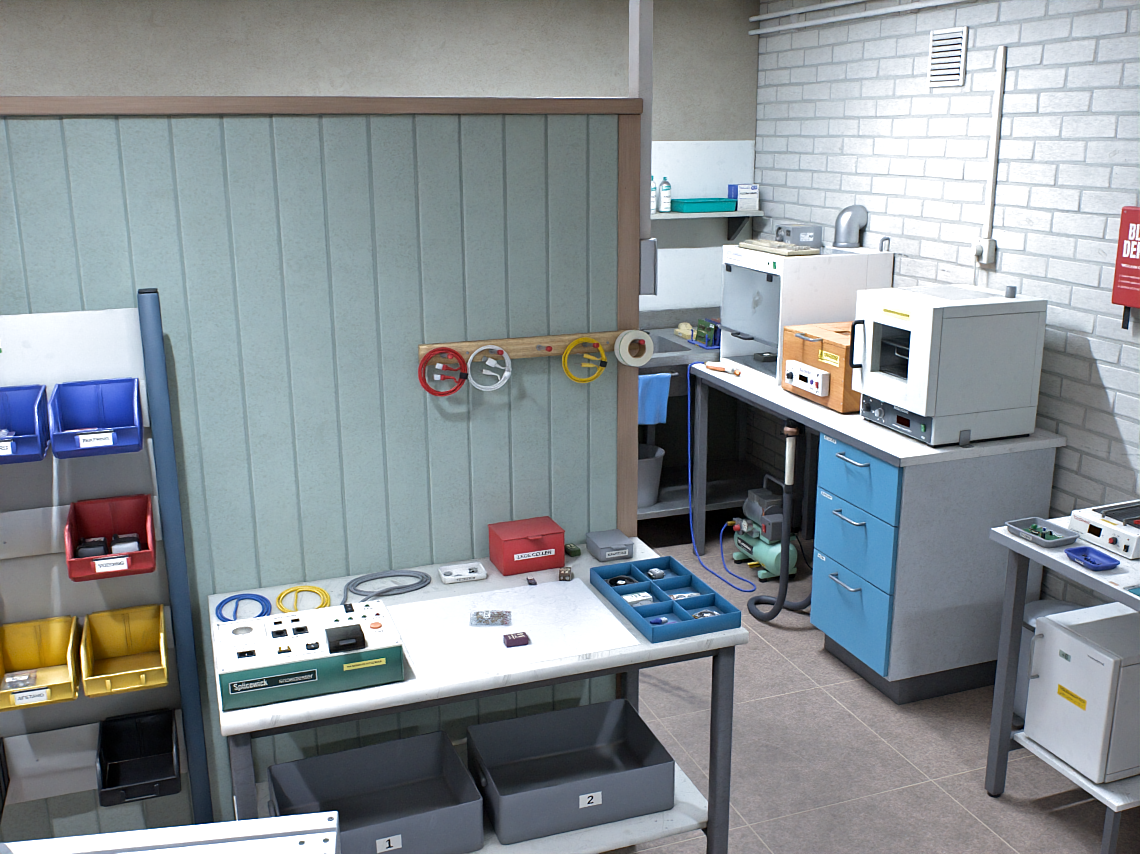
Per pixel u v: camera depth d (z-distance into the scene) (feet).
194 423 7.635
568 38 15.982
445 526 8.463
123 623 7.404
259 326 7.632
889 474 11.277
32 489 7.074
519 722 8.511
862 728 11.427
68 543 6.619
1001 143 12.291
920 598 11.586
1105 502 11.363
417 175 7.764
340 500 8.126
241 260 7.488
